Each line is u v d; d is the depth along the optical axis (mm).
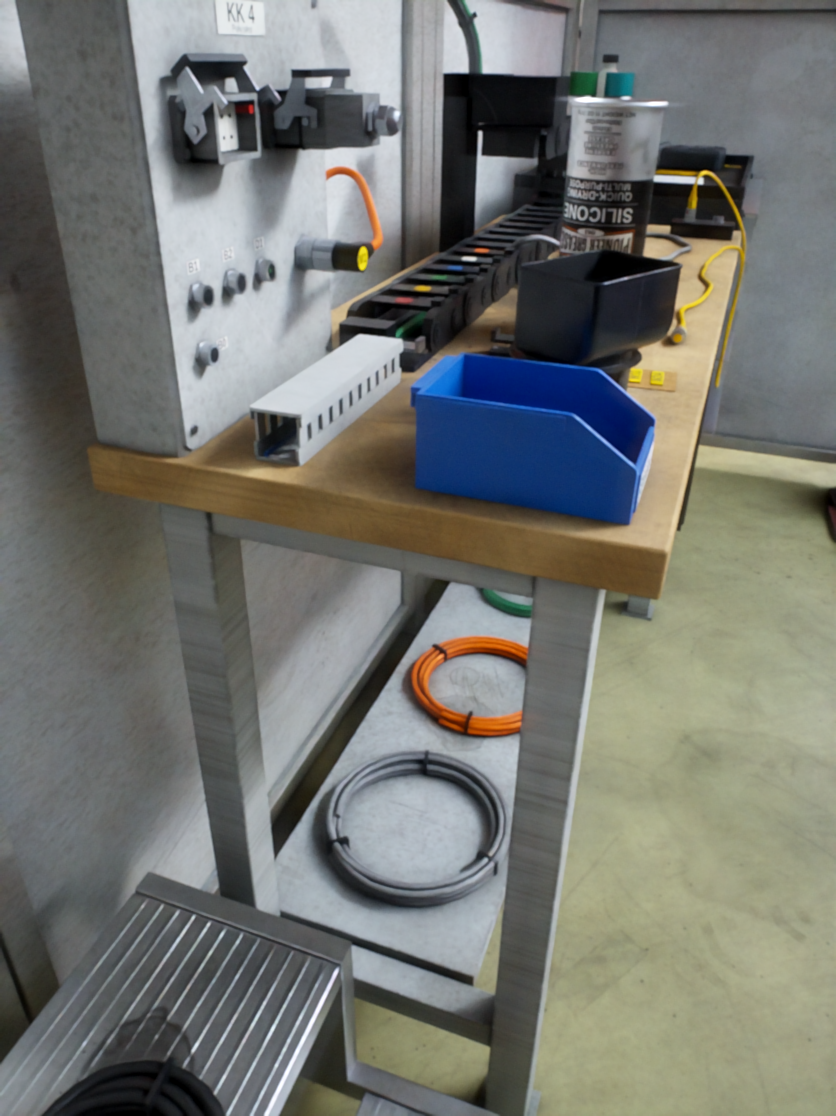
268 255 746
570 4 2214
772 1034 1149
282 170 742
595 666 1838
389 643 1771
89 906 965
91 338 661
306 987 776
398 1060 1113
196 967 791
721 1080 1097
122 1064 693
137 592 941
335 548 714
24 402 736
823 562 2230
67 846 907
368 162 1292
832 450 2615
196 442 695
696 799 1512
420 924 1060
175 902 851
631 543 576
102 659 904
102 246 618
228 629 814
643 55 2307
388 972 1015
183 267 636
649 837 1437
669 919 1300
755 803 1505
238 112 634
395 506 625
